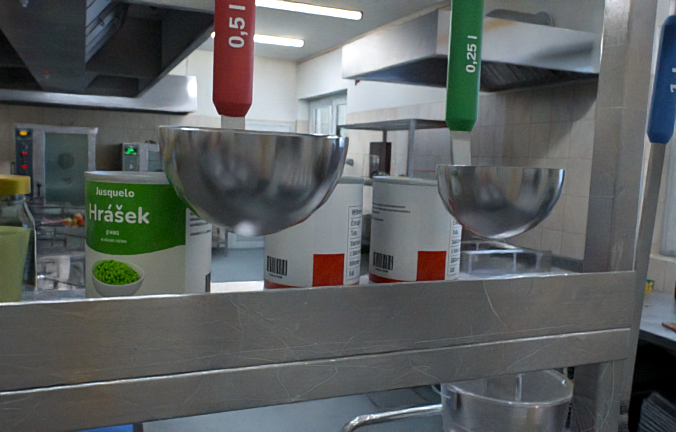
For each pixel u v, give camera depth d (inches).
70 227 192.89
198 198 14.14
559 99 172.91
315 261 22.13
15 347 13.12
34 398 13.38
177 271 17.88
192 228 18.12
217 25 17.27
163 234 17.51
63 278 97.72
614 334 20.24
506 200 17.04
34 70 174.90
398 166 261.46
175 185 14.54
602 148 20.18
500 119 197.40
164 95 318.27
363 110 294.18
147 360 14.26
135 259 17.36
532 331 18.82
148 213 17.29
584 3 164.32
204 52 361.85
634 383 110.83
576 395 21.30
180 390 14.65
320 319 15.91
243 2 17.22
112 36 164.62
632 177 19.91
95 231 17.65
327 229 22.09
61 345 13.48
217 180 13.59
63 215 212.34
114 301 13.82
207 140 13.34
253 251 378.16
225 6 17.11
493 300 18.08
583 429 21.01
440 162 230.70
